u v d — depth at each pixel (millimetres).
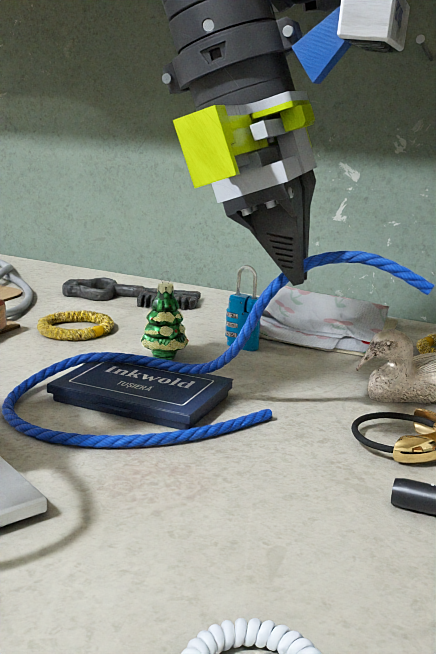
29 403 483
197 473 401
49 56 856
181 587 306
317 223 759
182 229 832
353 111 716
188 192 817
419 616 295
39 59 864
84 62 837
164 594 301
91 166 866
